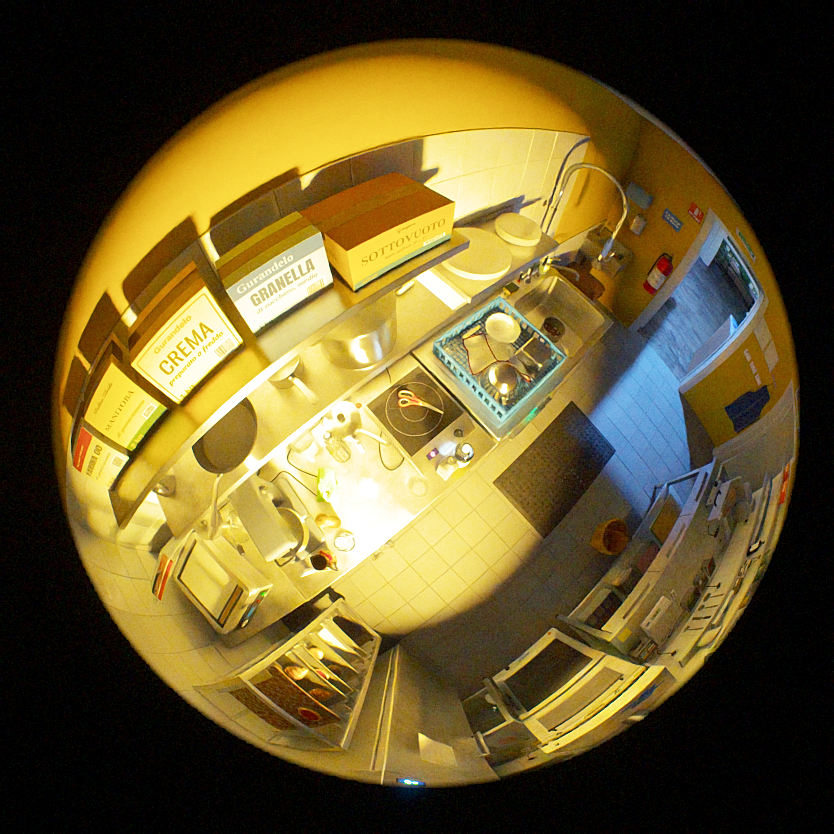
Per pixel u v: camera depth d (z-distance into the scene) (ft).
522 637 6.201
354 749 1.540
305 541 3.793
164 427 1.713
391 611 6.417
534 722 2.761
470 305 5.683
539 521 7.250
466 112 1.947
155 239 1.168
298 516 3.870
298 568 4.126
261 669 1.958
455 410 4.753
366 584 6.626
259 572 3.971
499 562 6.917
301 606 6.294
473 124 2.161
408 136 1.980
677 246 5.658
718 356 6.429
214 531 2.195
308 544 4.163
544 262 5.356
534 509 7.362
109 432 1.234
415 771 0.916
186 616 3.042
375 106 1.468
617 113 2.126
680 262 5.927
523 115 2.232
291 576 4.070
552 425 8.127
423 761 1.367
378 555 4.765
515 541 7.102
